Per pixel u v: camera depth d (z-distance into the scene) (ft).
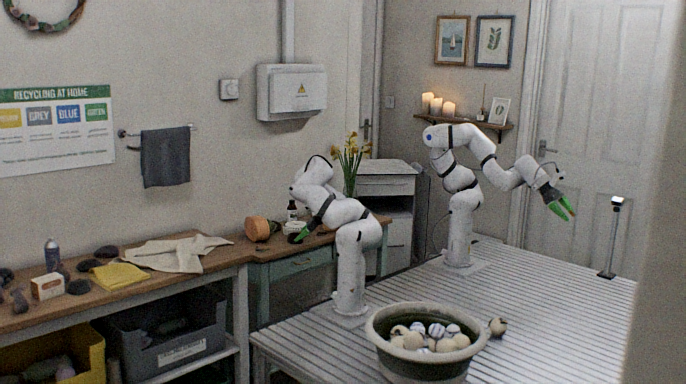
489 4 12.074
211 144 8.327
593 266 11.692
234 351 7.661
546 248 12.356
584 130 11.396
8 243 6.638
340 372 5.482
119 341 6.701
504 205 12.597
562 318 6.714
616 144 10.990
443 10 12.879
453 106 12.864
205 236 8.085
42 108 6.601
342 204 6.584
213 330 7.424
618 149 10.979
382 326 5.767
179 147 7.650
